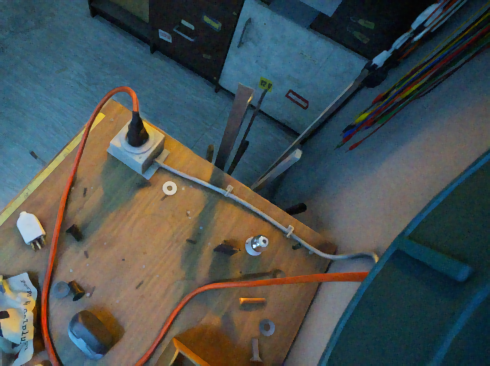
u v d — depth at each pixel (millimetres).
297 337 462
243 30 1186
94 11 1775
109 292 461
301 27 1076
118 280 468
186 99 1635
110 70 1665
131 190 524
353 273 263
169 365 345
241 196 537
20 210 495
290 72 1253
